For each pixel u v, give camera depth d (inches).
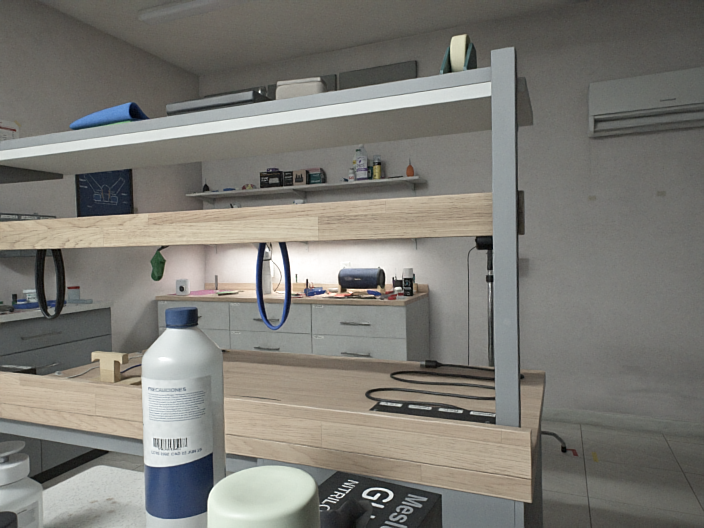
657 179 121.62
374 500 18.51
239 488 10.07
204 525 20.73
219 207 170.95
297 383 44.10
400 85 29.02
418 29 139.40
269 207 32.61
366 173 142.60
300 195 154.65
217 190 160.92
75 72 128.87
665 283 121.75
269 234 32.69
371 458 28.43
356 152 147.41
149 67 151.79
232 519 9.08
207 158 43.28
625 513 87.21
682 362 121.04
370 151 149.35
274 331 137.09
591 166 126.93
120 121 38.61
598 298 127.39
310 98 31.26
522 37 132.09
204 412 20.66
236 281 169.39
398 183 143.48
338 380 44.79
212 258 172.84
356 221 30.31
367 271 140.10
